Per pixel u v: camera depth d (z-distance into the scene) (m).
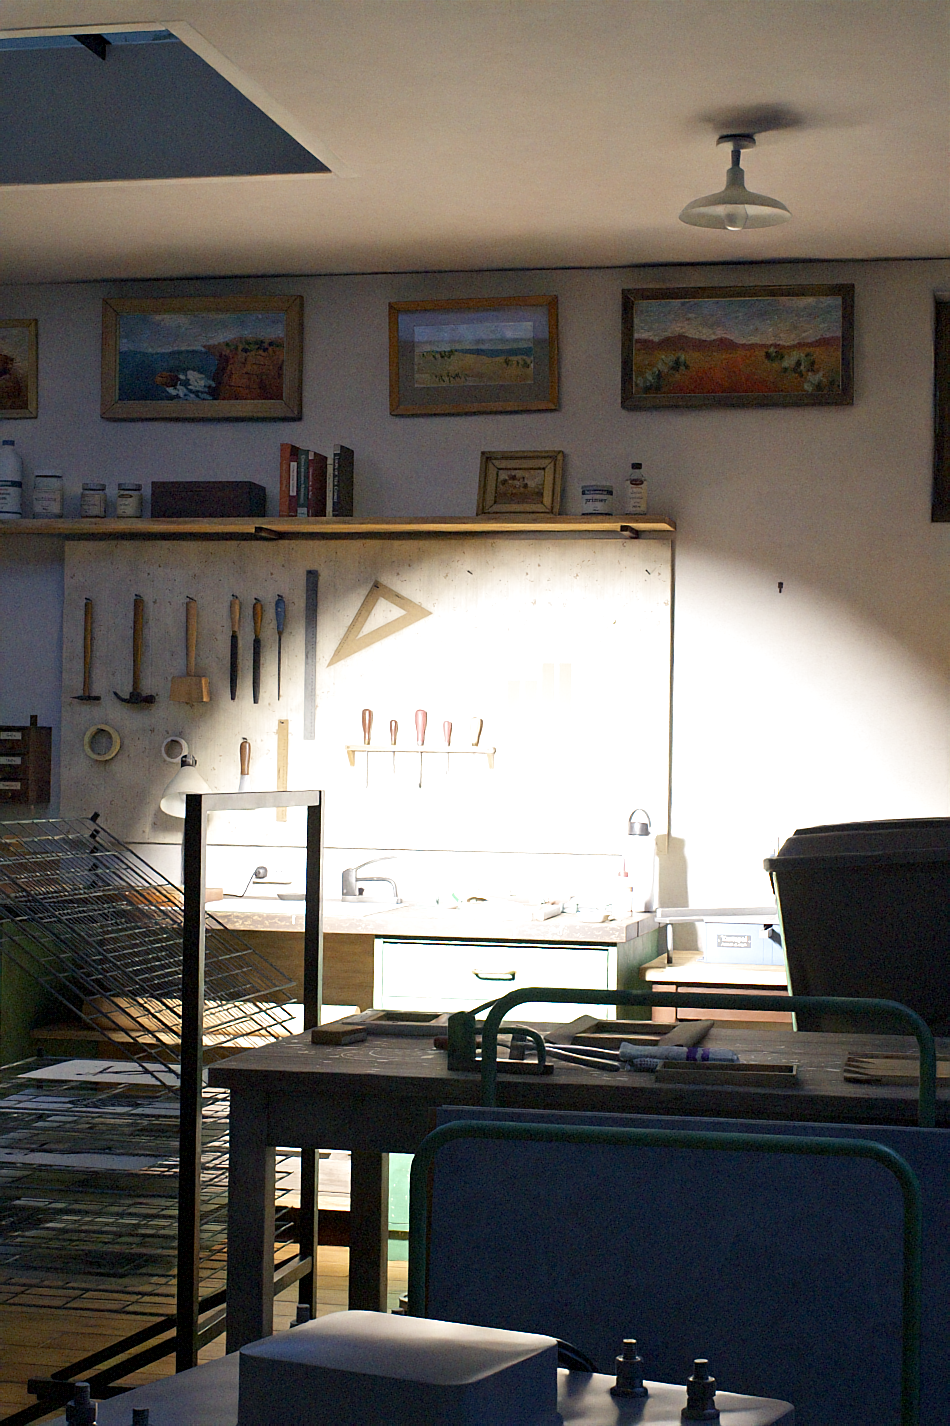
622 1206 3.751
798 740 6.974
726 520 7.034
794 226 6.544
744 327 7.002
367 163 5.921
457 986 6.384
